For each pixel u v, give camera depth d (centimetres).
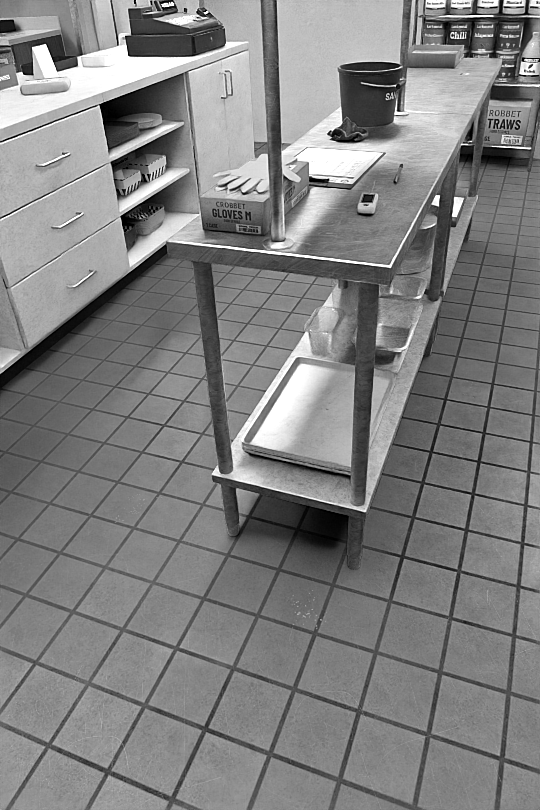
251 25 480.4
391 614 155.8
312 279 311.0
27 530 183.9
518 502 184.2
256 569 168.9
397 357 192.0
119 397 236.6
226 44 365.3
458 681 140.8
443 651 146.9
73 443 215.6
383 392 185.5
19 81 291.5
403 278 228.1
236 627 154.8
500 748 128.5
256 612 158.0
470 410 220.7
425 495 188.3
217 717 136.7
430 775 125.0
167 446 212.2
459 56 279.3
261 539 177.4
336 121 199.3
